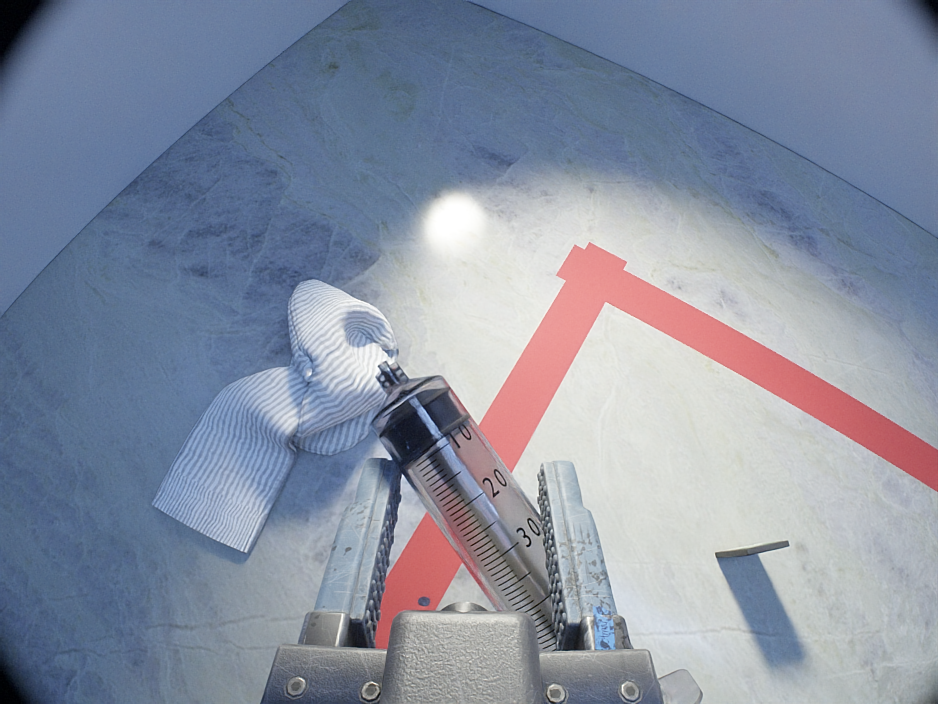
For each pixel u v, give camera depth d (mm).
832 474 338
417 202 401
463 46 485
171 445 311
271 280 363
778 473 336
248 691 261
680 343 369
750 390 359
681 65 458
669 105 474
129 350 333
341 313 306
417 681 74
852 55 366
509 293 375
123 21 308
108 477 299
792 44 388
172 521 293
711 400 353
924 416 363
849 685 282
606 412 343
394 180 409
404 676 75
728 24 404
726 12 397
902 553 318
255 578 285
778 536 318
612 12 451
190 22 358
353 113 436
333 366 291
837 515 327
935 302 410
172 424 316
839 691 281
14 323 334
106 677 254
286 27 450
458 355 352
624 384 353
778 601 302
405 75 461
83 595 270
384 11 501
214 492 298
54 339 332
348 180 405
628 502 320
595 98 468
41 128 296
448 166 419
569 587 119
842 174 454
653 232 409
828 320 390
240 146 412
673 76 472
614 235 404
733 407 352
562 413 341
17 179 298
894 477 341
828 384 366
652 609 296
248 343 343
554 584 128
